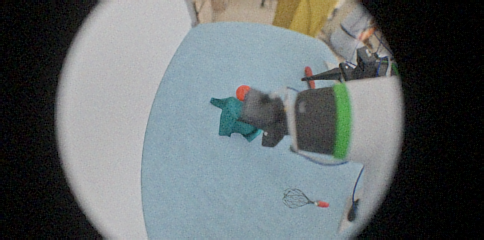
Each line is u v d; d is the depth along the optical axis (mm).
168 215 223
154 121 334
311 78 189
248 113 110
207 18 1438
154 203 235
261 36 482
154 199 240
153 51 299
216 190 260
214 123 325
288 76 380
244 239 193
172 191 256
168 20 311
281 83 368
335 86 68
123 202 152
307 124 86
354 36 155
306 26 816
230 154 295
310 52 449
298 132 96
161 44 332
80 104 75
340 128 55
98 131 128
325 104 71
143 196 240
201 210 237
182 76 393
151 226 194
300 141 97
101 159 125
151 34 254
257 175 272
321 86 366
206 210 237
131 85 236
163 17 272
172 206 237
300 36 512
